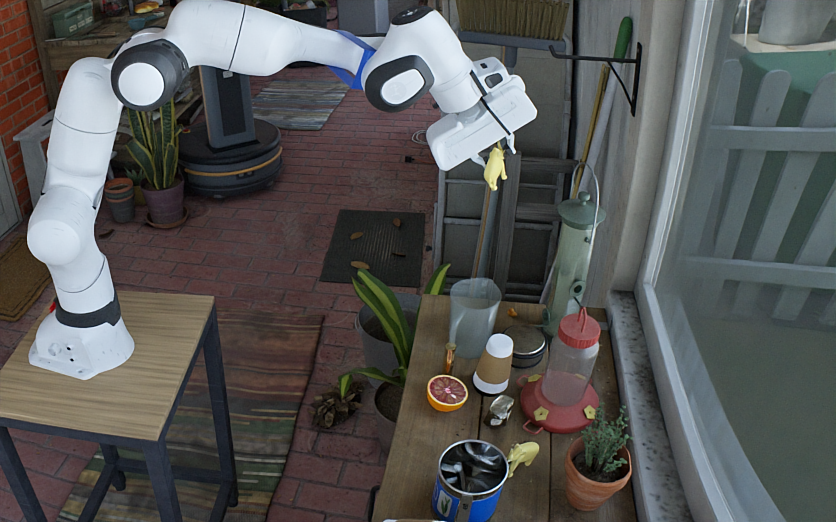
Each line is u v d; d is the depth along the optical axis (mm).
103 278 1286
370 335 2234
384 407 1865
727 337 752
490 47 1927
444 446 976
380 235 3002
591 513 785
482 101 1049
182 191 3369
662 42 927
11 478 1386
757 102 714
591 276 1472
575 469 770
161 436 1187
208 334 1532
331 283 2756
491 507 803
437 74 1002
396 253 2848
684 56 889
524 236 2160
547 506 818
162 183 3356
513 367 1092
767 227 675
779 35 672
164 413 1207
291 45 1047
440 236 2173
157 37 1049
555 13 1391
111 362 1341
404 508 888
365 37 1121
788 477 606
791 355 612
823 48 599
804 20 630
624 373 967
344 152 3859
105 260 1291
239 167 3439
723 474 720
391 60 1008
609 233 1313
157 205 3342
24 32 3598
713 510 669
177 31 1032
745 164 740
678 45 916
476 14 1487
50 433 1256
